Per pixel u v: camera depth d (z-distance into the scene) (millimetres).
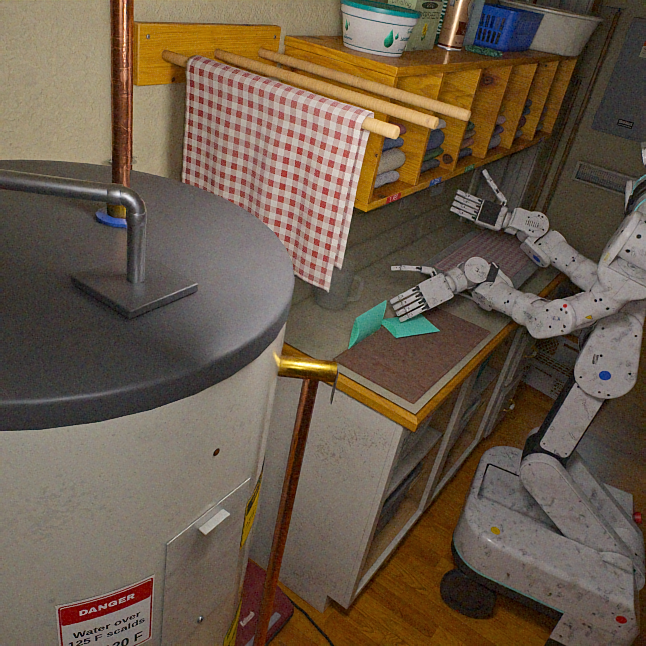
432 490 2280
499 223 1962
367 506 1718
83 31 973
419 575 2206
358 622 2012
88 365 522
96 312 590
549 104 2361
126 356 541
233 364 593
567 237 3783
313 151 965
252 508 834
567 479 1887
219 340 590
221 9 1181
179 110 1203
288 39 1352
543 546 1917
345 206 1000
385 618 2041
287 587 2077
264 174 1032
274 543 980
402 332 1799
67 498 551
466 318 1983
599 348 1656
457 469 2540
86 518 573
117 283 619
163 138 1200
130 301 595
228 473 701
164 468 594
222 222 817
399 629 2016
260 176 1040
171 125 1202
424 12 1466
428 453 2216
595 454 2957
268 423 785
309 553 1944
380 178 1448
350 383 1590
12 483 523
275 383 760
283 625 1932
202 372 561
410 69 1277
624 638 1844
